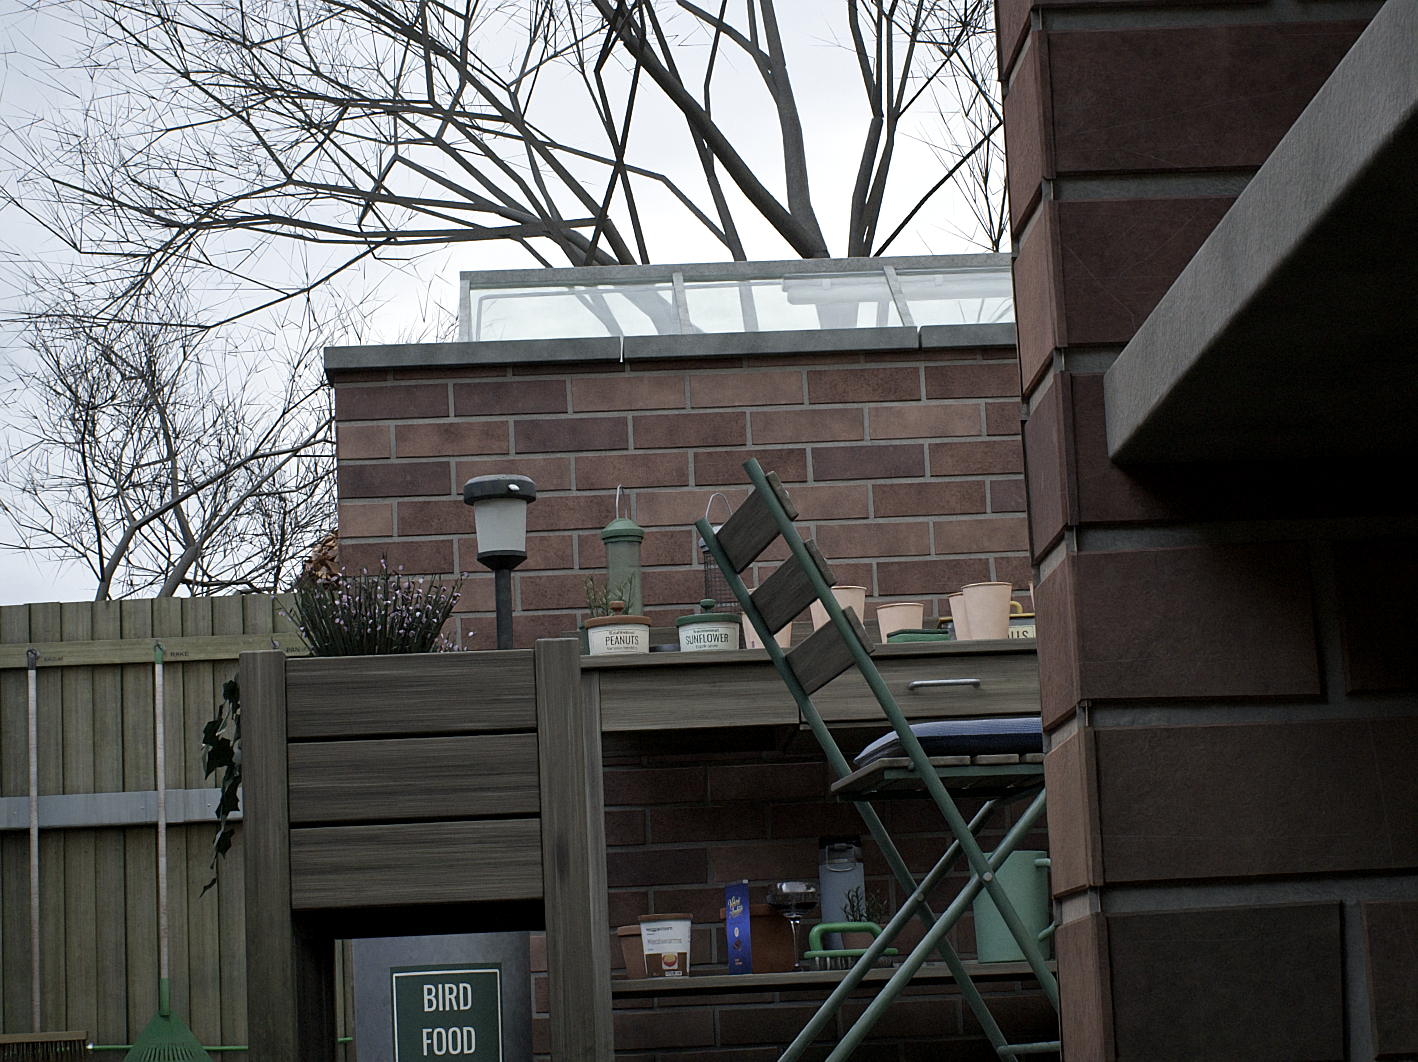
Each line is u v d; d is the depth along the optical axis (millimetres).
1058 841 1407
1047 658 1419
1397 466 1364
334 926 4271
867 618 6141
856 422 6205
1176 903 1332
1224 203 1380
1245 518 1358
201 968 10813
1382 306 1094
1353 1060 1325
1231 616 1350
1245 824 1336
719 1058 5991
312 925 4222
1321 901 1333
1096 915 1325
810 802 6081
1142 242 1375
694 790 6073
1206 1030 1321
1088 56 1388
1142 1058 1318
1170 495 1358
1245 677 1346
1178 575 1352
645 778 6073
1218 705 1347
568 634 6029
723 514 6162
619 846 6051
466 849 3610
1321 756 1342
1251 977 1325
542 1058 5979
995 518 6186
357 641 3770
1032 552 1453
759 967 5770
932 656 5606
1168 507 1357
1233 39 1393
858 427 6203
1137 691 1343
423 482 6146
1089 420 1362
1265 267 1055
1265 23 1395
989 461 6203
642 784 6070
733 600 6136
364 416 6162
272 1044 3559
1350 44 1395
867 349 6204
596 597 6124
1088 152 1381
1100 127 1383
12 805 10802
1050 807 1426
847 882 5839
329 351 6154
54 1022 10760
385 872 3602
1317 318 1108
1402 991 1328
